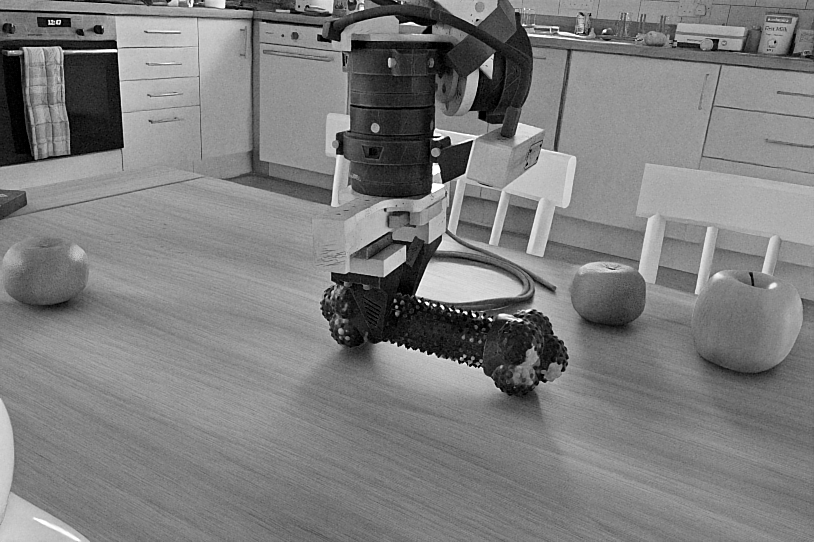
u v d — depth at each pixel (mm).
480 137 420
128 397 451
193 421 431
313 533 348
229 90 3868
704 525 374
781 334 521
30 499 356
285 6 4268
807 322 650
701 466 424
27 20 2822
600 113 3061
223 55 3771
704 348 549
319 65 3733
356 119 464
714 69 2790
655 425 464
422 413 458
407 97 450
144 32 3321
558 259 3155
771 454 442
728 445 448
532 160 475
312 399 464
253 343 533
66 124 2992
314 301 615
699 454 436
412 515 365
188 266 671
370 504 371
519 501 382
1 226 741
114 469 383
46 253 550
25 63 2782
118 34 3208
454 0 431
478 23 441
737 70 2750
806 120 2676
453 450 422
